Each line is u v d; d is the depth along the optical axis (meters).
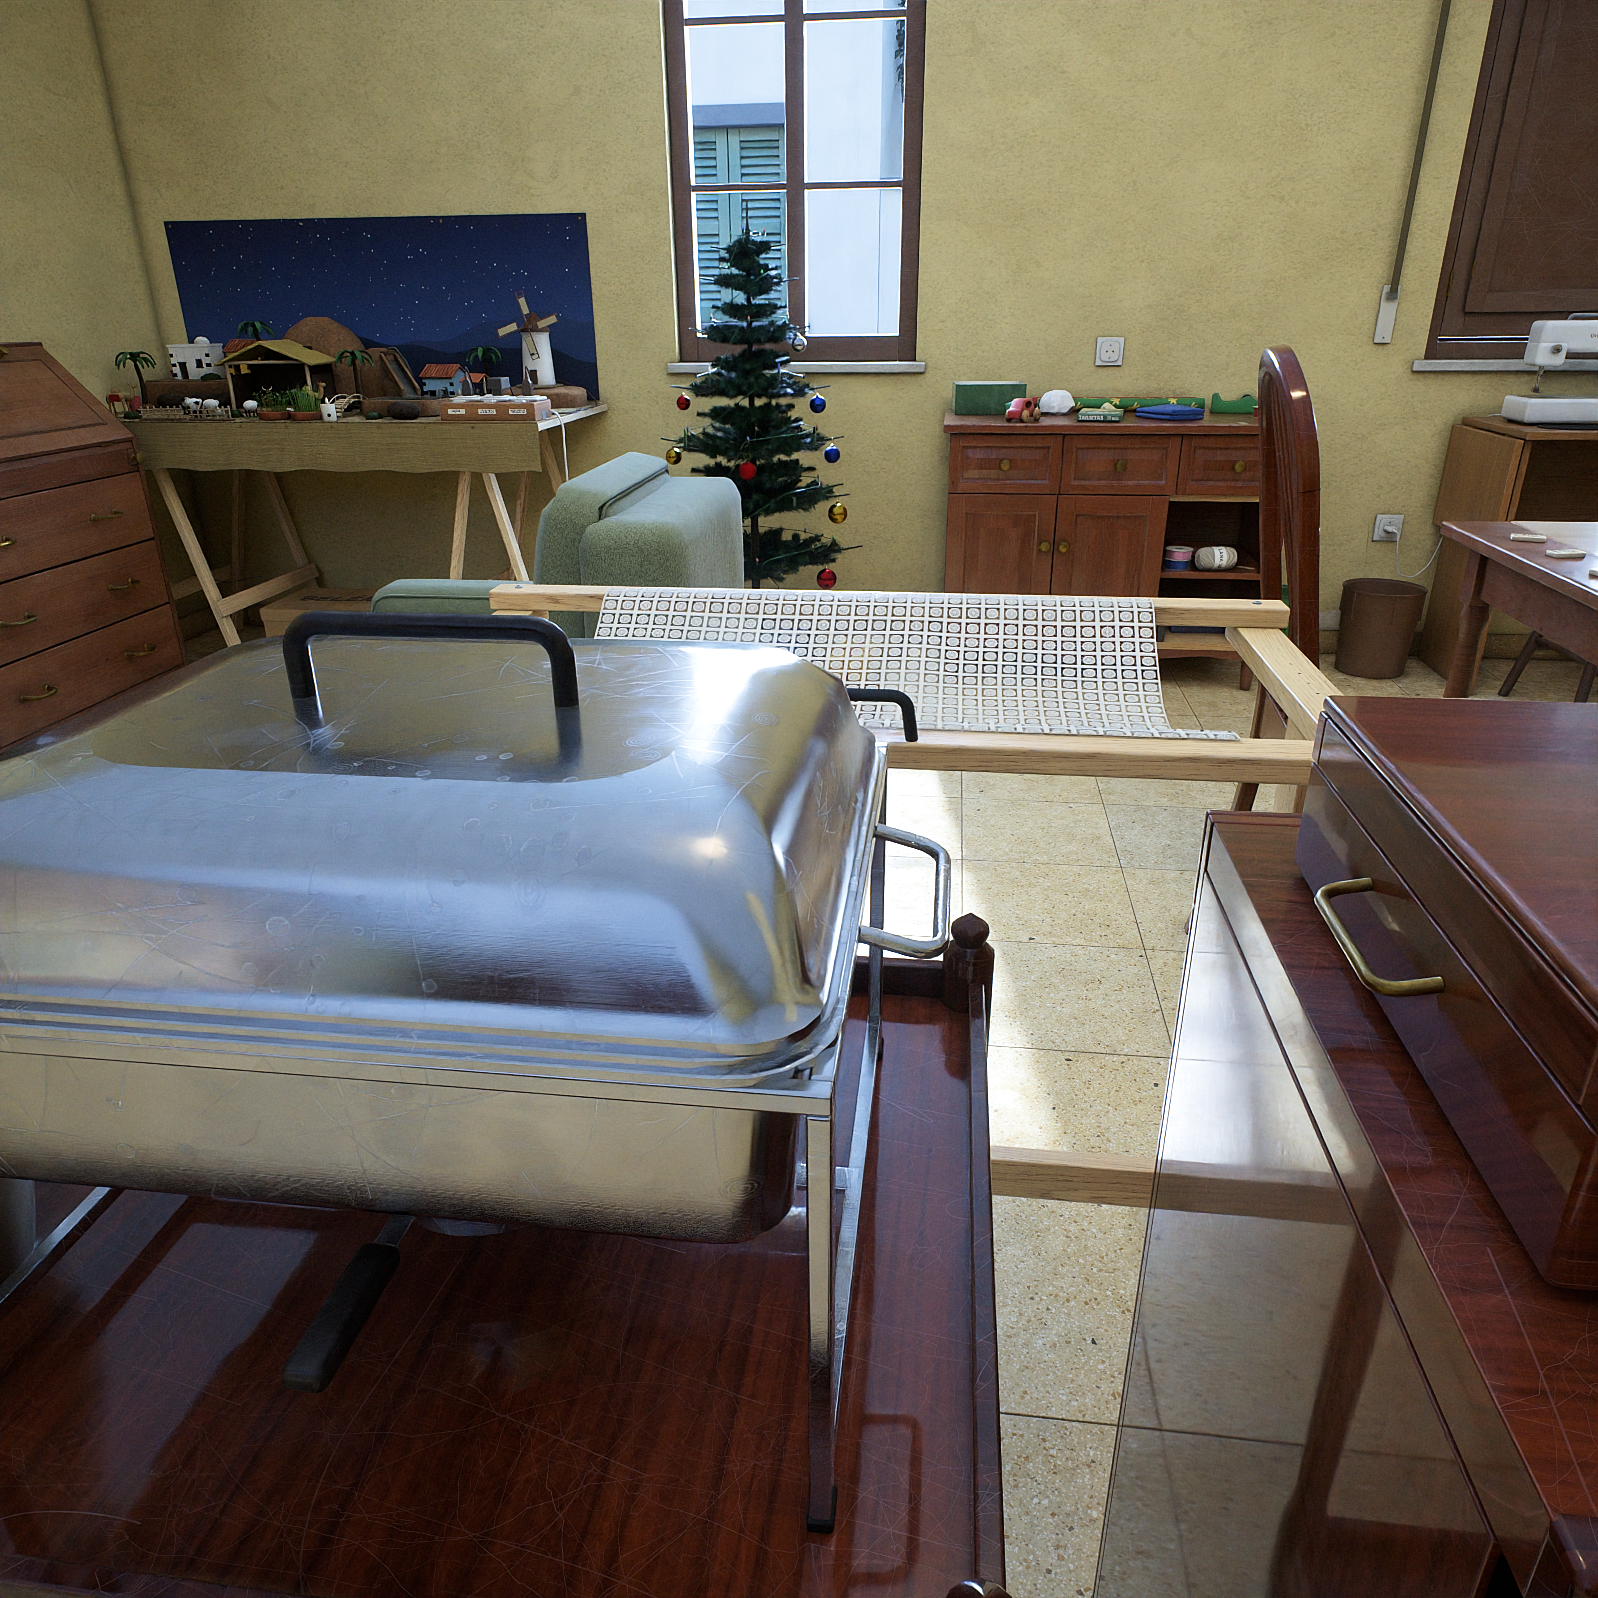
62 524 2.961
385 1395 0.456
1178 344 3.518
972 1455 0.411
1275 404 1.667
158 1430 0.442
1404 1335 0.373
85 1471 0.427
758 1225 0.377
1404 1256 0.377
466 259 3.687
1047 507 3.295
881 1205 0.549
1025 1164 1.224
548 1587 0.387
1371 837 0.500
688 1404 0.451
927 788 2.798
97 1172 0.403
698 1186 0.368
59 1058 0.379
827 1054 0.346
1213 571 3.341
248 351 3.475
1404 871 0.461
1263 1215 0.530
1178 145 3.312
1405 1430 0.368
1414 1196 0.386
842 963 0.379
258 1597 0.364
